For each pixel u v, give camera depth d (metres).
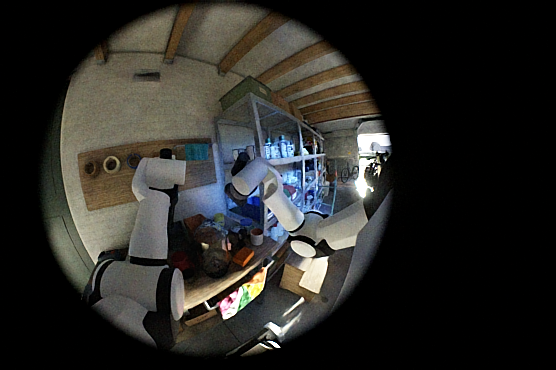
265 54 0.743
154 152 0.715
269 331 0.320
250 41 0.525
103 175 0.538
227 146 1.060
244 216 0.883
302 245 0.211
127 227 0.639
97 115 0.480
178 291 0.101
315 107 1.733
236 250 0.571
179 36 0.436
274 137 1.515
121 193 0.608
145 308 0.066
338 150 3.799
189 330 0.405
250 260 0.478
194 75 0.830
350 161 3.329
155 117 0.710
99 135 0.511
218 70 0.950
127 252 0.540
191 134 0.868
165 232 0.185
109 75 0.456
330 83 0.920
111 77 0.470
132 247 0.136
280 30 0.406
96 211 0.520
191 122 0.860
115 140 0.579
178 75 0.754
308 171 1.746
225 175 1.047
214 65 0.931
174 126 0.792
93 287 0.059
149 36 0.412
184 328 0.419
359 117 1.563
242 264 0.445
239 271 0.423
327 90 1.089
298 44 0.500
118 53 0.431
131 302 0.062
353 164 2.926
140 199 0.196
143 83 0.619
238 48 0.644
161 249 0.156
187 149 0.763
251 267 0.434
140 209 0.181
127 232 0.637
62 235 0.352
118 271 0.092
